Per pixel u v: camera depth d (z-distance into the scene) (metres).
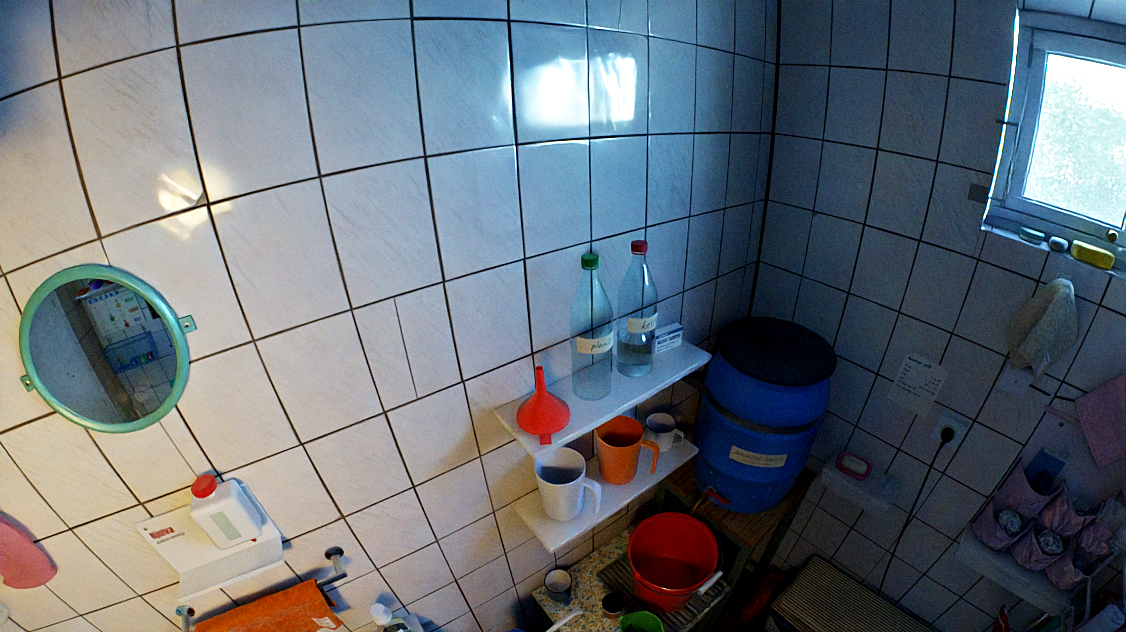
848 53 0.840
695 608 1.139
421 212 0.607
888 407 1.031
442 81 0.549
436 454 0.787
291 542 0.639
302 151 0.471
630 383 0.898
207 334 0.463
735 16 0.851
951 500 0.893
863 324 1.046
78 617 0.368
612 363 0.968
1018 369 0.685
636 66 0.742
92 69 0.265
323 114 0.469
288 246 0.502
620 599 1.069
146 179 0.354
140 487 0.436
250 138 0.422
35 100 0.228
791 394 0.953
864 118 0.873
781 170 1.123
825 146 0.988
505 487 0.946
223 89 0.378
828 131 0.966
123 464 0.413
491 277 0.726
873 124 0.860
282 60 0.410
